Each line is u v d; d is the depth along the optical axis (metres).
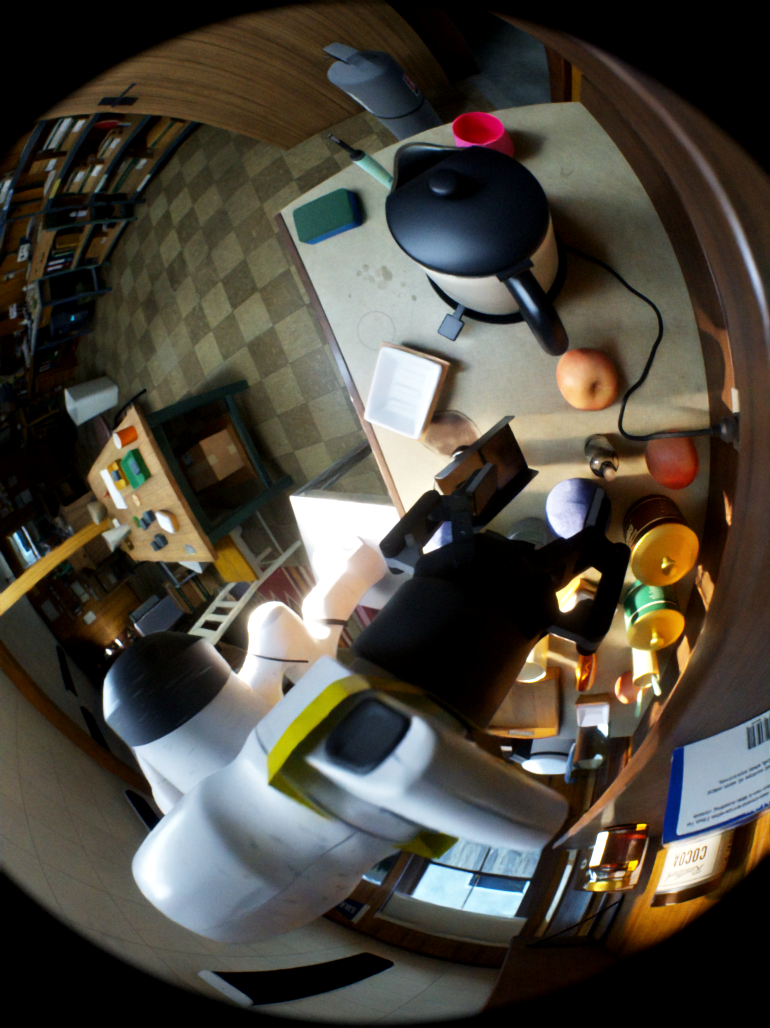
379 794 0.050
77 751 1.233
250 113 0.470
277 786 0.073
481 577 0.161
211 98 0.290
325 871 0.063
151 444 1.161
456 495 0.209
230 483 1.911
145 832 0.934
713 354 0.210
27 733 0.761
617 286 0.259
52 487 4.645
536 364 0.366
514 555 0.164
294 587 2.569
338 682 0.101
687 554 0.298
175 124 0.585
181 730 0.129
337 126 0.706
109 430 1.864
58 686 2.090
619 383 0.325
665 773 0.092
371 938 0.702
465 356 0.402
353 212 0.317
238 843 0.063
